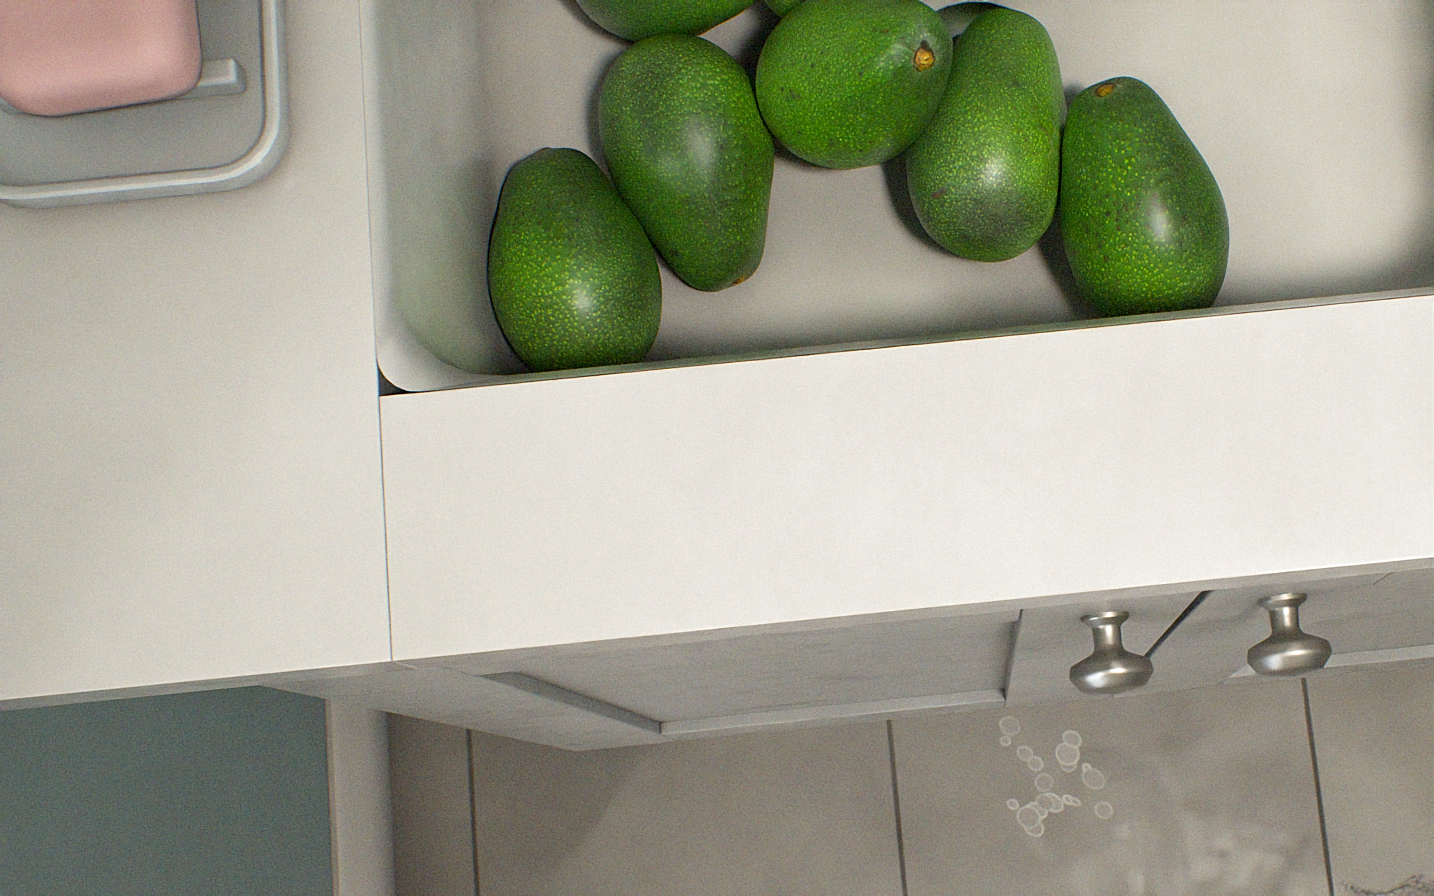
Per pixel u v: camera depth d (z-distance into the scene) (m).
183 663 0.483
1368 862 1.285
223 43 0.508
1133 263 0.583
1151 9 0.654
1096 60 0.651
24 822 0.814
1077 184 0.587
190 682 0.486
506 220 0.591
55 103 0.478
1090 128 0.582
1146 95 0.584
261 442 0.493
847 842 1.285
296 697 1.158
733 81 0.597
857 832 1.286
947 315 0.633
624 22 0.608
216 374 0.496
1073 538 0.490
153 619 0.485
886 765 1.294
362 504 0.491
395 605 0.486
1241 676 1.146
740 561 0.489
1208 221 0.585
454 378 0.501
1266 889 1.282
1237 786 1.293
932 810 1.289
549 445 0.494
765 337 0.632
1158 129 0.580
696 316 0.633
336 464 0.493
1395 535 0.491
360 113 0.509
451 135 0.577
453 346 0.546
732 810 1.288
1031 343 0.499
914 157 0.599
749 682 0.937
